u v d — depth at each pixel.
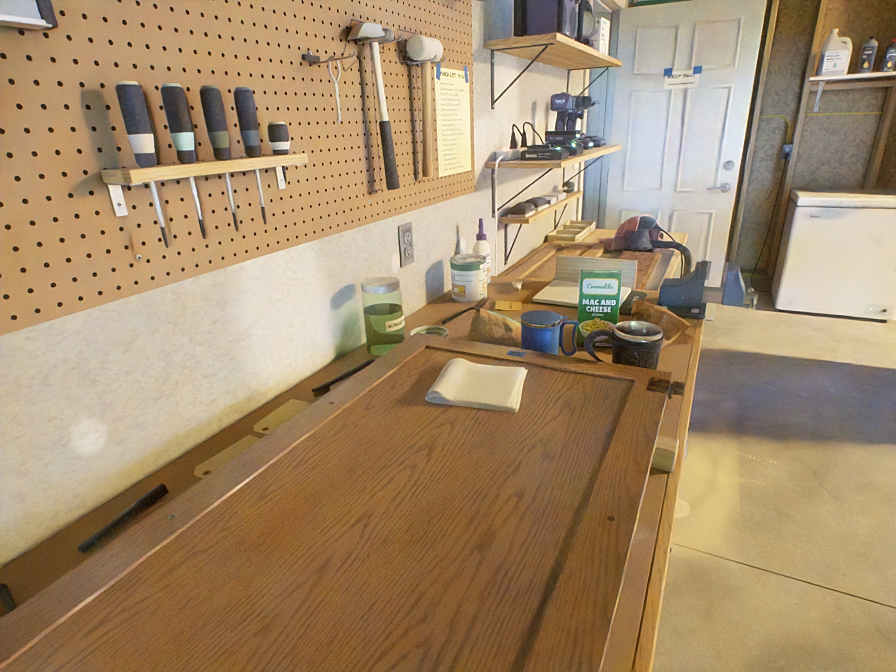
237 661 0.471
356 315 1.255
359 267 1.240
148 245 0.744
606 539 0.583
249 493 0.691
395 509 0.650
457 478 0.702
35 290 0.627
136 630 0.505
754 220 4.331
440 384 0.915
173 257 0.781
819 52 3.778
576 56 1.996
